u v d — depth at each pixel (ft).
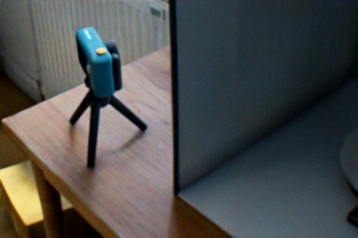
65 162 2.758
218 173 2.503
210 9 2.143
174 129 2.270
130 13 4.695
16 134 3.019
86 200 2.498
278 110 2.662
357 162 2.235
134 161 2.696
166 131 2.871
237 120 2.492
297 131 2.674
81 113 2.908
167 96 3.152
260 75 2.474
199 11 2.113
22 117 3.152
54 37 6.105
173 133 2.287
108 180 2.599
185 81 2.202
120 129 2.940
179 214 2.339
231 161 2.562
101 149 2.813
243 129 2.545
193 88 2.244
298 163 2.469
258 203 2.293
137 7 4.540
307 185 2.332
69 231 4.308
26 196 4.390
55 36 6.074
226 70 2.323
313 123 2.707
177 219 2.315
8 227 4.751
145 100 3.146
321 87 2.834
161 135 2.847
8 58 8.301
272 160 2.519
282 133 2.681
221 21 2.201
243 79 2.411
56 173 2.694
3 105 7.794
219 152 2.501
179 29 2.086
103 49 2.526
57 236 3.430
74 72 5.964
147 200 2.445
